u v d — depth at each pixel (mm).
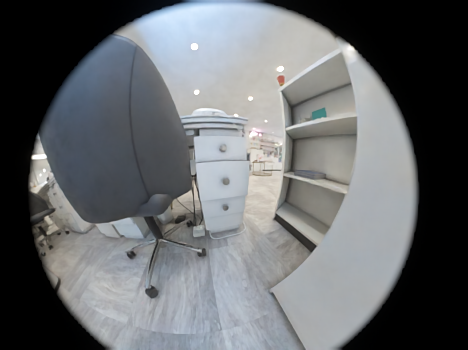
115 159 91
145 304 134
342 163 256
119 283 158
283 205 752
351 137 160
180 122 195
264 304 178
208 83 983
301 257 332
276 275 286
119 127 75
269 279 277
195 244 518
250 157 3863
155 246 347
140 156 130
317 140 380
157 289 216
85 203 62
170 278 286
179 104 1497
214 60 497
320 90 175
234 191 463
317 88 174
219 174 413
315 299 54
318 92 197
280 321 99
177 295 216
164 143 169
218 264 387
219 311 172
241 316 149
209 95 1357
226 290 257
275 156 4375
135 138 108
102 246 295
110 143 74
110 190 98
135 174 132
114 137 76
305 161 527
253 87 1070
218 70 693
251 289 250
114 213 112
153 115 118
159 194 189
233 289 259
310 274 88
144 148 131
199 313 159
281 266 323
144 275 259
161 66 399
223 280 303
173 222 736
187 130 354
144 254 380
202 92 1227
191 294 231
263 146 4344
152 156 153
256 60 455
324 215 407
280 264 336
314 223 447
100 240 331
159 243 376
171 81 748
